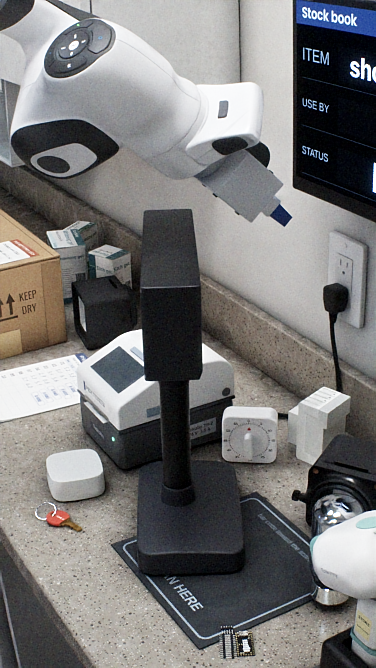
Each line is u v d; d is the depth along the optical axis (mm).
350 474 980
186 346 823
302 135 1065
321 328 1257
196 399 1164
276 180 905
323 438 1131
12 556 1043
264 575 962
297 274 1277
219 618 902
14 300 1424
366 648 744
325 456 1013
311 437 1142
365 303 1155
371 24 904
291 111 1192
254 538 1022
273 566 976
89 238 1738
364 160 975
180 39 1205
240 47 1258
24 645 1402
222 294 1441
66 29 783
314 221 1210
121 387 1132
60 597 939
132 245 1696
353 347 1200
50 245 1636
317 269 1231
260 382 1361
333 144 1017
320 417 1120
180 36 1203
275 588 942
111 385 1143
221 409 1192
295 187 1106
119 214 1765
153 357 827
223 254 1448
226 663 845
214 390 1174
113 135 822
